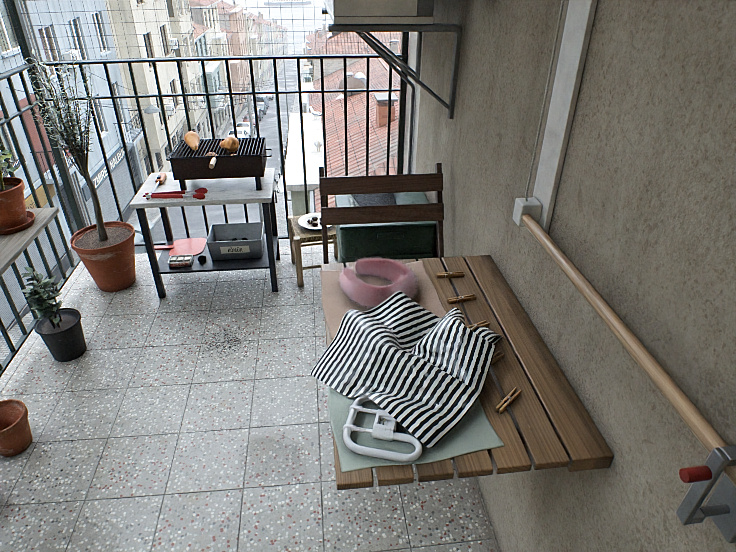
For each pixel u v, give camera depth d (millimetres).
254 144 2442
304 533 1484
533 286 1133
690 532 662
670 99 661
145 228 2287
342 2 1388
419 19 1433
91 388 1972
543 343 1084
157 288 2464
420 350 1019
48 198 2338
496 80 1282
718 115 582
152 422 1833
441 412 890
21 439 1682
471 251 1576
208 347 2189
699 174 619
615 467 838
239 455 1717
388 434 853
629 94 748
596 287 872
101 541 1450
